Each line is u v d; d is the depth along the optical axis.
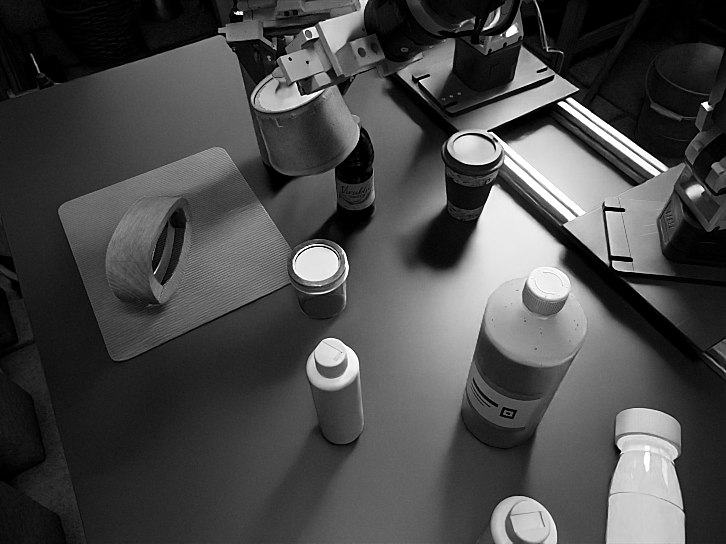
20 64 1.933
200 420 0.647
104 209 0.850
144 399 0.665
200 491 0.599
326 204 0.848
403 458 0.613
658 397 0.648
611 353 0.683
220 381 0.675
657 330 0.700
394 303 0.736
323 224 0.823
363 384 0.667
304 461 0.614
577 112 0.920
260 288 0.753
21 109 1.007
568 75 2.215
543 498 0.585
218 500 0.593
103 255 0.796
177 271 0.749
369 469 0.607
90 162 0.919
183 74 1.061
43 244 0.815
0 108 1.010
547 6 2.222
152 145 0.941
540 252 0.780
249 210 0.841
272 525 0.577
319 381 0.511
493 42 0.863
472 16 0.407
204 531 0.575
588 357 0.680
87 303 0.751
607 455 0.609
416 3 0.406
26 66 2.286
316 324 0.720
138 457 0.623
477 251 0.784
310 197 0.858
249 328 0.719
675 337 0.694
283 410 0.651
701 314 0.670
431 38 0.427
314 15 0.608
